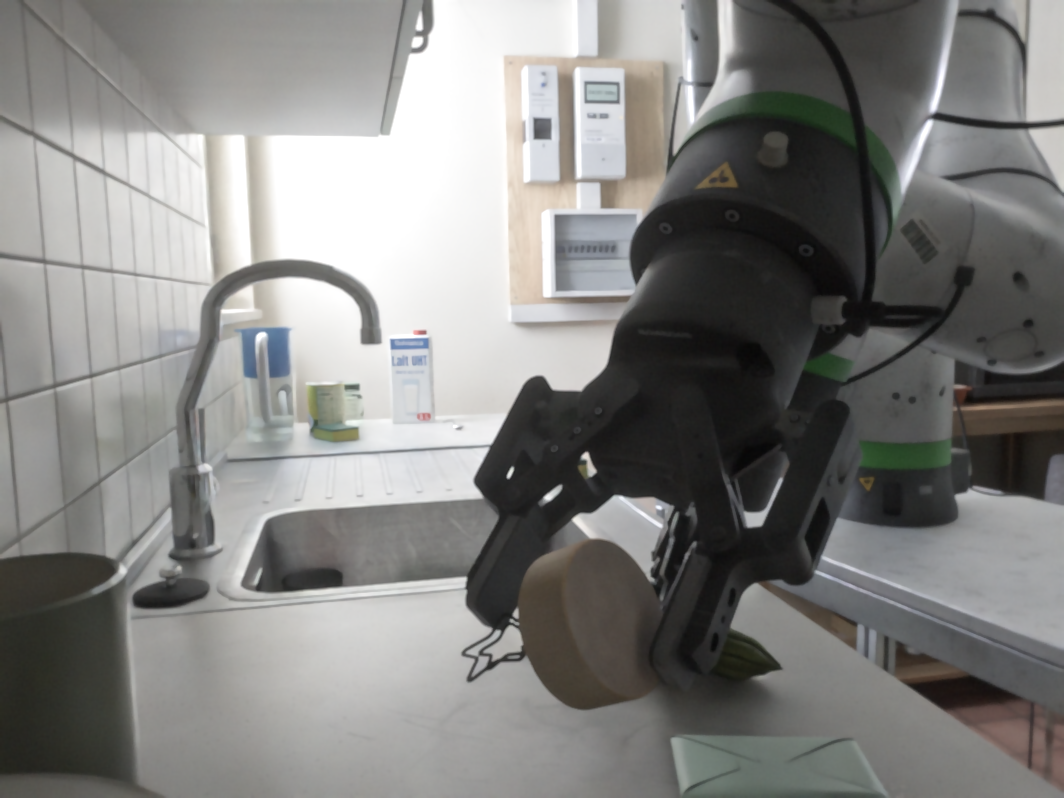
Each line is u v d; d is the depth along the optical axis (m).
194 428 0.918
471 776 0.472
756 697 0.557
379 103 1.237
